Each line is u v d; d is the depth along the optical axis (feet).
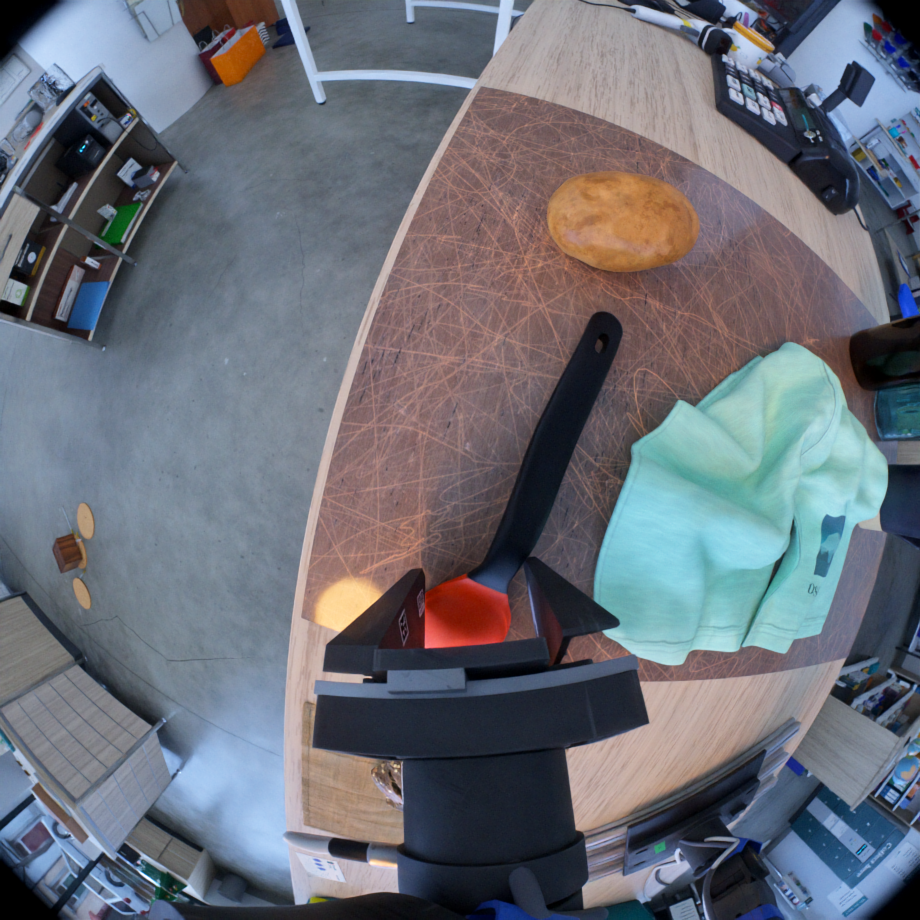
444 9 3.684
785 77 0.647
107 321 3.531
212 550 3.688
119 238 2.992
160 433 3.633
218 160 3.580
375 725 0.265
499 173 0.685
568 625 0.333
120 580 3.594
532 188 0.689
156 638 3.632
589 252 0.579
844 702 3.335
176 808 3.583
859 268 0.774
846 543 0.738
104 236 2.963
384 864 0.197
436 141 3.755
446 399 0.686
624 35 0.713
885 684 2.947
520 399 0.692
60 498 3.496
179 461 3.654
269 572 3.728
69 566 3.211
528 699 0.276
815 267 0.739
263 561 3.724
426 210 0.679
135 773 2.359
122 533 3.599
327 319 3.733
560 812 0.213
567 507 0.699
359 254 3.738
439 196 0.680
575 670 0.293
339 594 0.680
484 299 0.687
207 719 3.674
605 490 0.702
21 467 3.385
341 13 3.554
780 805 4.427
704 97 0.730
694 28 0.611
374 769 0.663
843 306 0.749
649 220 0.496
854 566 0.760
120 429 3.587
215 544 3.690
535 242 0.691
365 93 3.681
